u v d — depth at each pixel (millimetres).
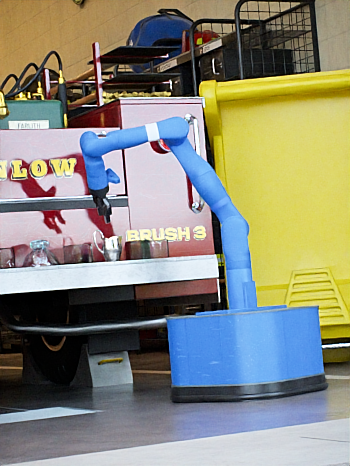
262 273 5877
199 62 8338
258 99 5893
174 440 3463
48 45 12012
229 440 3355
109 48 10819
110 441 3571
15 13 12731
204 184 4794
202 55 8600
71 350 6175
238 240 4749
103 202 4886
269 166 5881
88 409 4730
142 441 3504
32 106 5439
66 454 3344
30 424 4312
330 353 6270
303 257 5855
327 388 4789
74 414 4564
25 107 5425
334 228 5841
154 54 5588
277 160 5877
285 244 5866
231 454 3059
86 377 6060
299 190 5863
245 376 4507
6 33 12985
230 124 5906
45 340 6533
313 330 4707
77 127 5687
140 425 3960
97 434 3794
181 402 4673
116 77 5426
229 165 5904
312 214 5854
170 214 5340
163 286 5301
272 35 8118
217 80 8148
